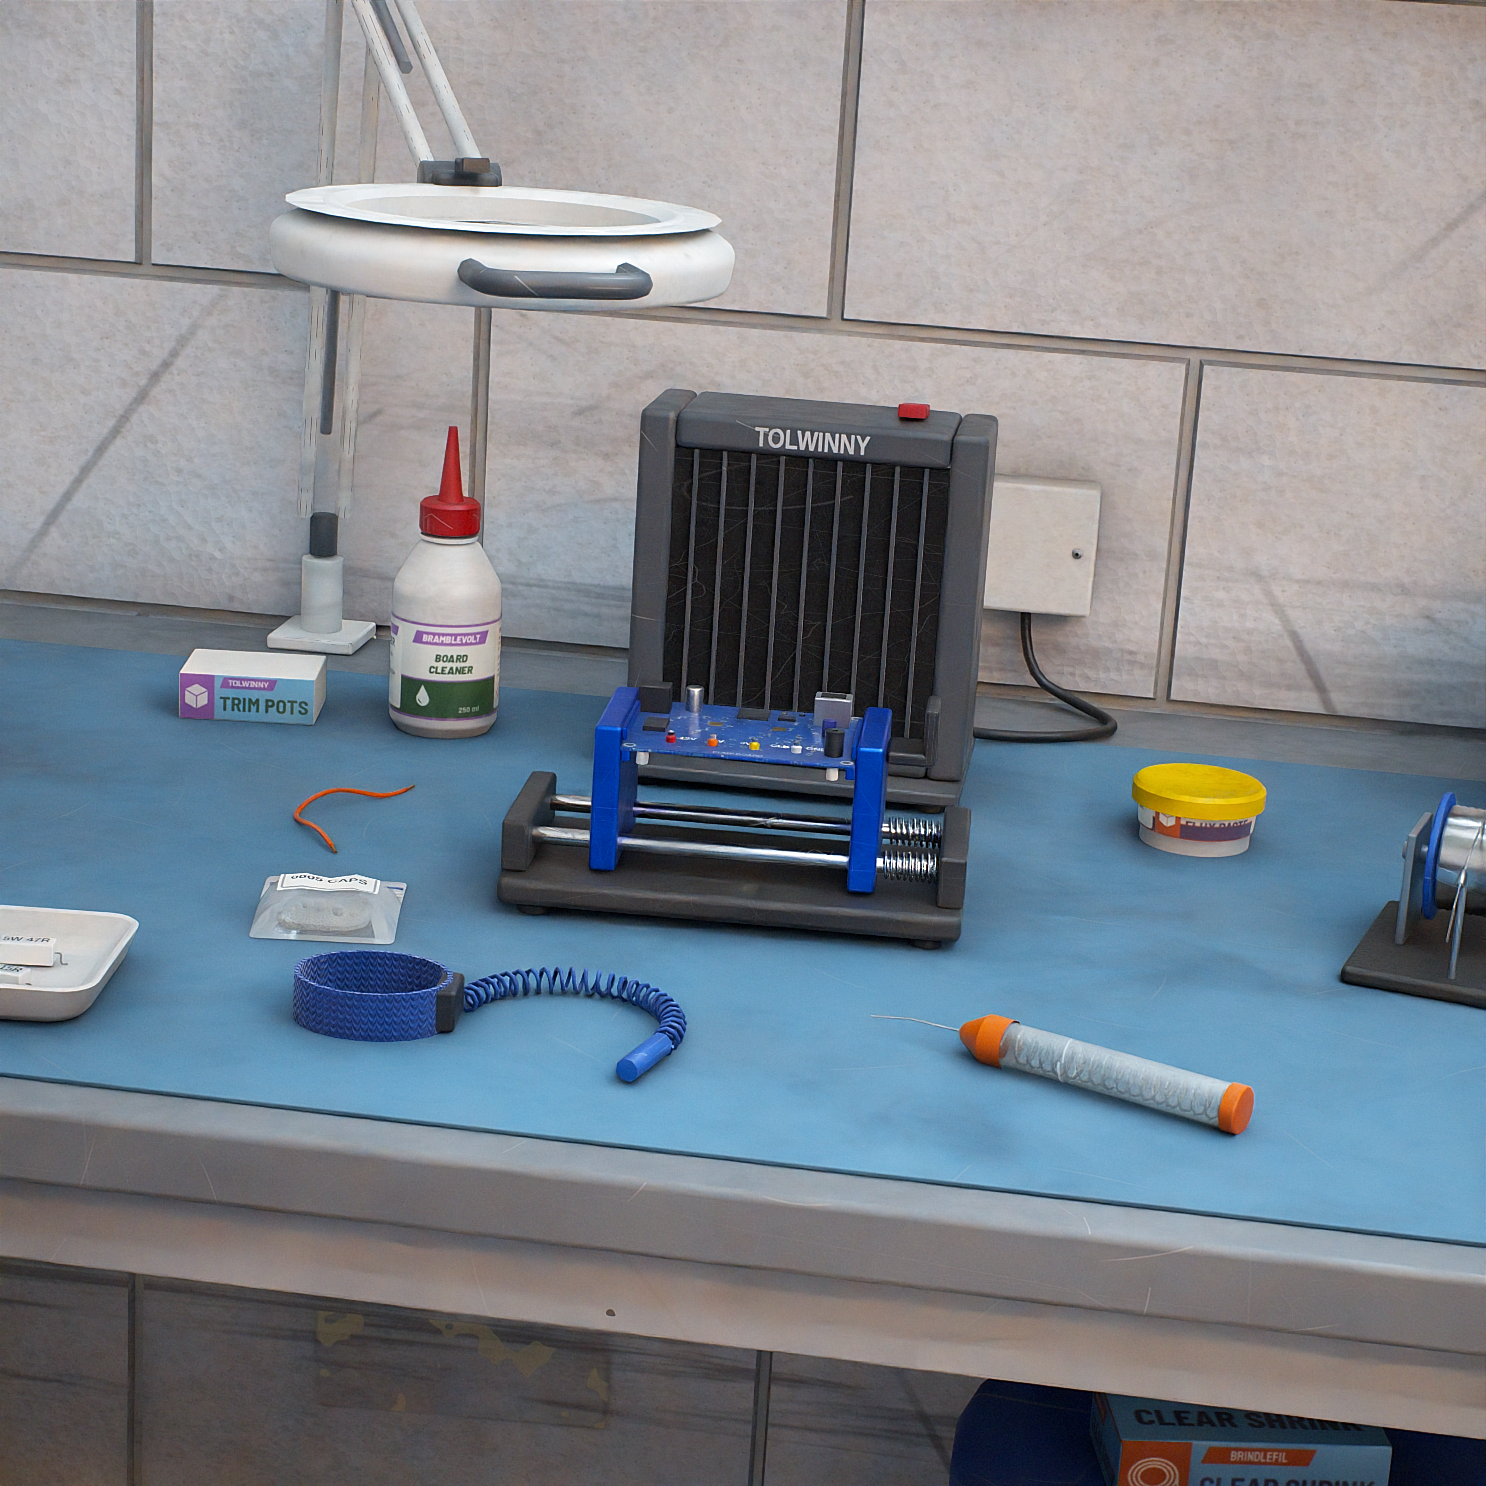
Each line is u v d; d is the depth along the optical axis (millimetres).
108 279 1756
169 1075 1118
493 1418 1909
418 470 1758
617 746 1301
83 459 1786
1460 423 1664
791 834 1448
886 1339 1093
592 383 1730
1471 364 1655
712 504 1489
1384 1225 1054
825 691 1502
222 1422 1938
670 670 1514
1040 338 1693
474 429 1751
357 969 1203
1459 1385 1065
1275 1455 1331
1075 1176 1078
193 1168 1082
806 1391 1872
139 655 1696
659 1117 1107
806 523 1481
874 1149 1091
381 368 1745
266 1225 1118
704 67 1675
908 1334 1091
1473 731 1714
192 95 1721
